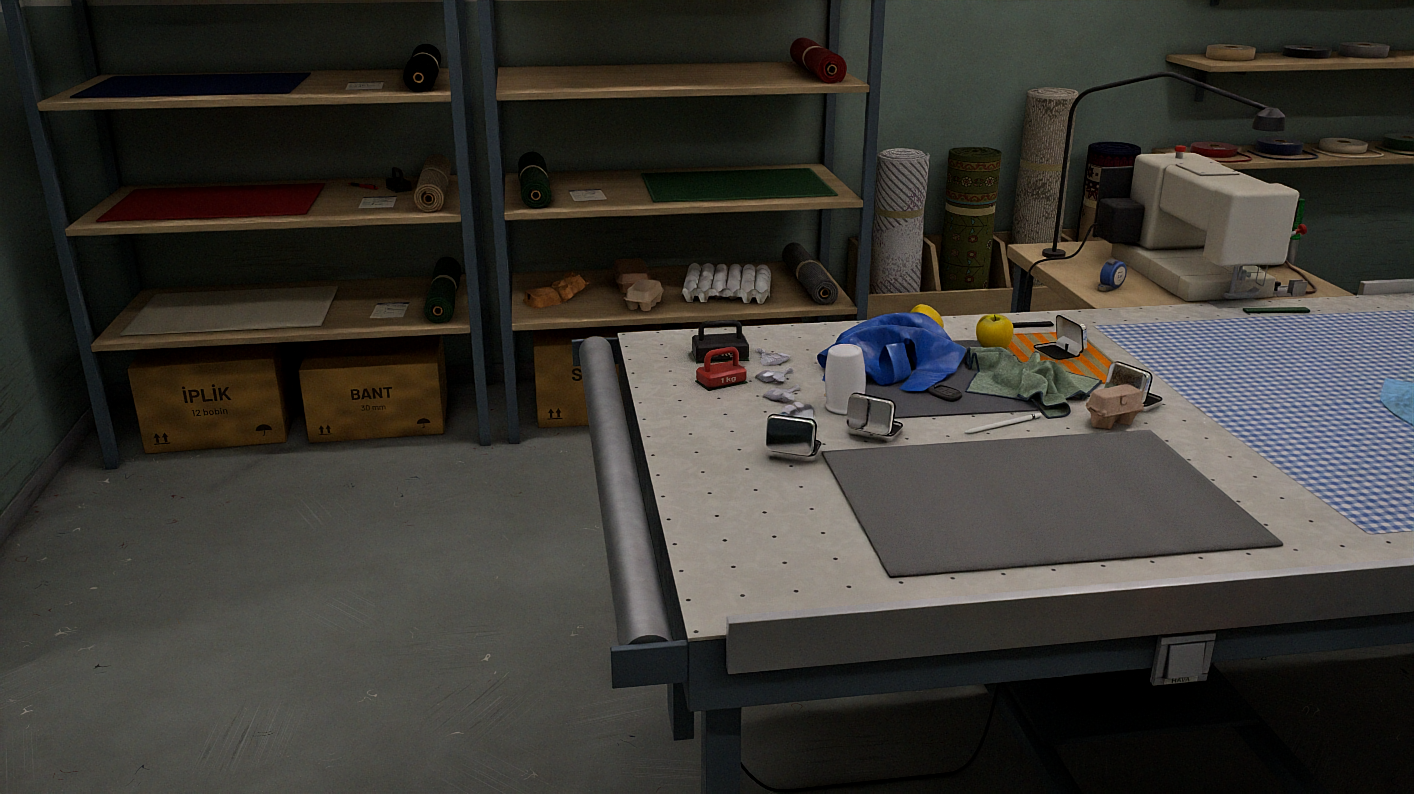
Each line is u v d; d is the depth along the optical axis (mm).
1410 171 4611
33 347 3579
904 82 4170
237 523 3395
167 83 3555
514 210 3610
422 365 3846
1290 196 2619
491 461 3766
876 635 1537
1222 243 2650
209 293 3981
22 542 3294
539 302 3862
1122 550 1708
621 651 1508
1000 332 2401
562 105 4023
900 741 2531
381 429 3909
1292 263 3493
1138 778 2427
